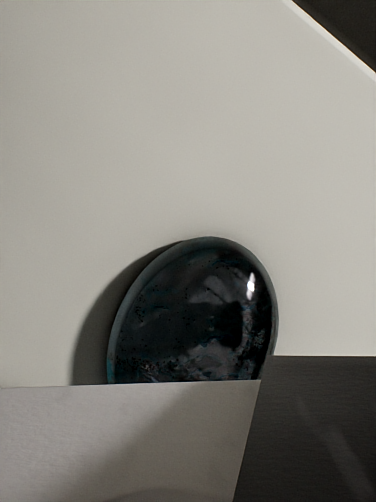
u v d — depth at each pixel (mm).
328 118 169
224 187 168
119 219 166
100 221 165
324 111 168
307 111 168
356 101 169
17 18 158
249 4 164
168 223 167
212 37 164
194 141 166
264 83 166
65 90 161
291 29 165
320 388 54
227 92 165
